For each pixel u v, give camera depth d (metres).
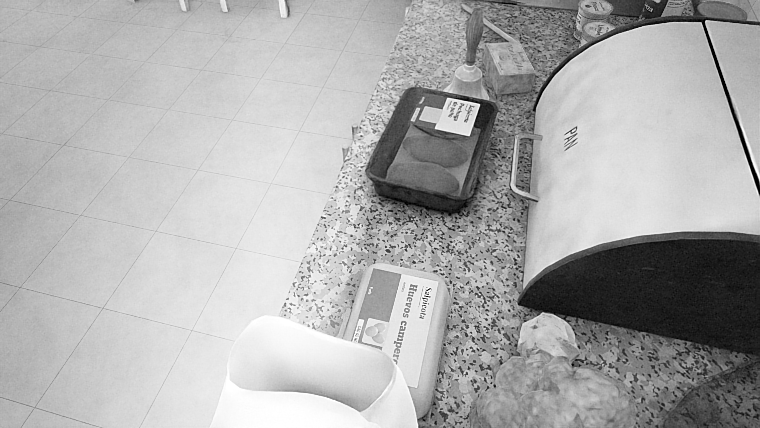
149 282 1.640
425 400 0.442
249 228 1.781
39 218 1.832
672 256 0.432
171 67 2.462
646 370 0.511
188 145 2.080
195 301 1.589
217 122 2.175
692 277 0.447
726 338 0.506
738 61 0.556
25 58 2.542
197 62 2.487
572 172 0.554
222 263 1.684
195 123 2.174
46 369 1.450
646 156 0.494
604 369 0.513
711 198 0.435
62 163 2.023
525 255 0.595
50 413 1.367
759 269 0.417
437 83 0.844
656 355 0.522
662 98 0.538
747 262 0.414
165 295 1.606
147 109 2.246
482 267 0.598
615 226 0.462
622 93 0.574
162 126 2.165
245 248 1.723
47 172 1.991
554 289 0.518
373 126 0.774
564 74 0.698
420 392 0.435
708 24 0.608
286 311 0.564
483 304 0.565
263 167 1.985
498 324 0.549
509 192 0.677
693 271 0.440
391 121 0.708
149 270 1.671
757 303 0.451
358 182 0.695
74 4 2.912
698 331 0.510
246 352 0.292
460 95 0.745
